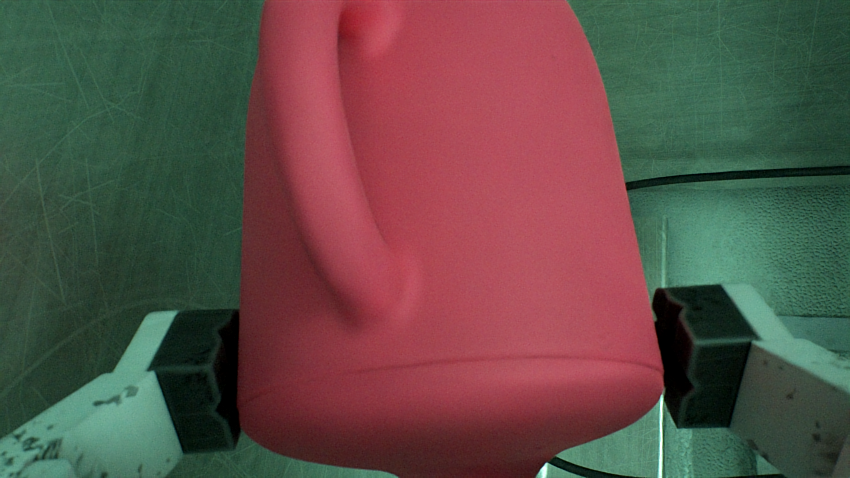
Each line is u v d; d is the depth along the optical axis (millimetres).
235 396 106
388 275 77
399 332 81
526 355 80
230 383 107
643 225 616
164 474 101
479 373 79
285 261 92
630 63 419
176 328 104
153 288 192
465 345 79
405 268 82
